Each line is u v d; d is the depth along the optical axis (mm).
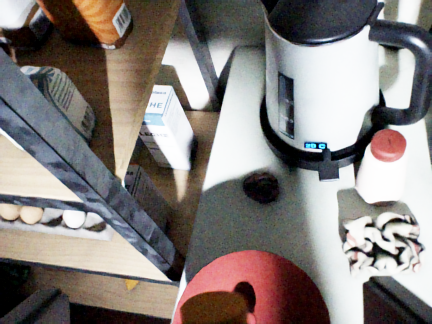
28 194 523
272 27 471
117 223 546
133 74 585
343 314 517
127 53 608
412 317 90
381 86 664
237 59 751
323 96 507
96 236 847
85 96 583
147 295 1268
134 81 579
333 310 521
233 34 763
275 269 469
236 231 596
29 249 884
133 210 552
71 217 840
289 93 522
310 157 612
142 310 1249
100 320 1365
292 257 562
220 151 665
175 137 803
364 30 454
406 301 95
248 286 464
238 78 730
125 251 838
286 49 473
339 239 561
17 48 648
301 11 462
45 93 459
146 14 640
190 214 849
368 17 446
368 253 538
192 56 833
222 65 839
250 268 475
